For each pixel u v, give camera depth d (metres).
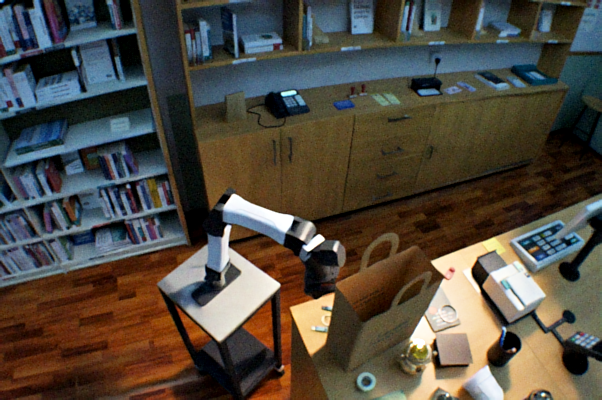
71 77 1.653
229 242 2.622
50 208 2.022
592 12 2.770
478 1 2.075
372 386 1.037
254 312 1.316
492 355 1.077
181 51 1.781
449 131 2.570
